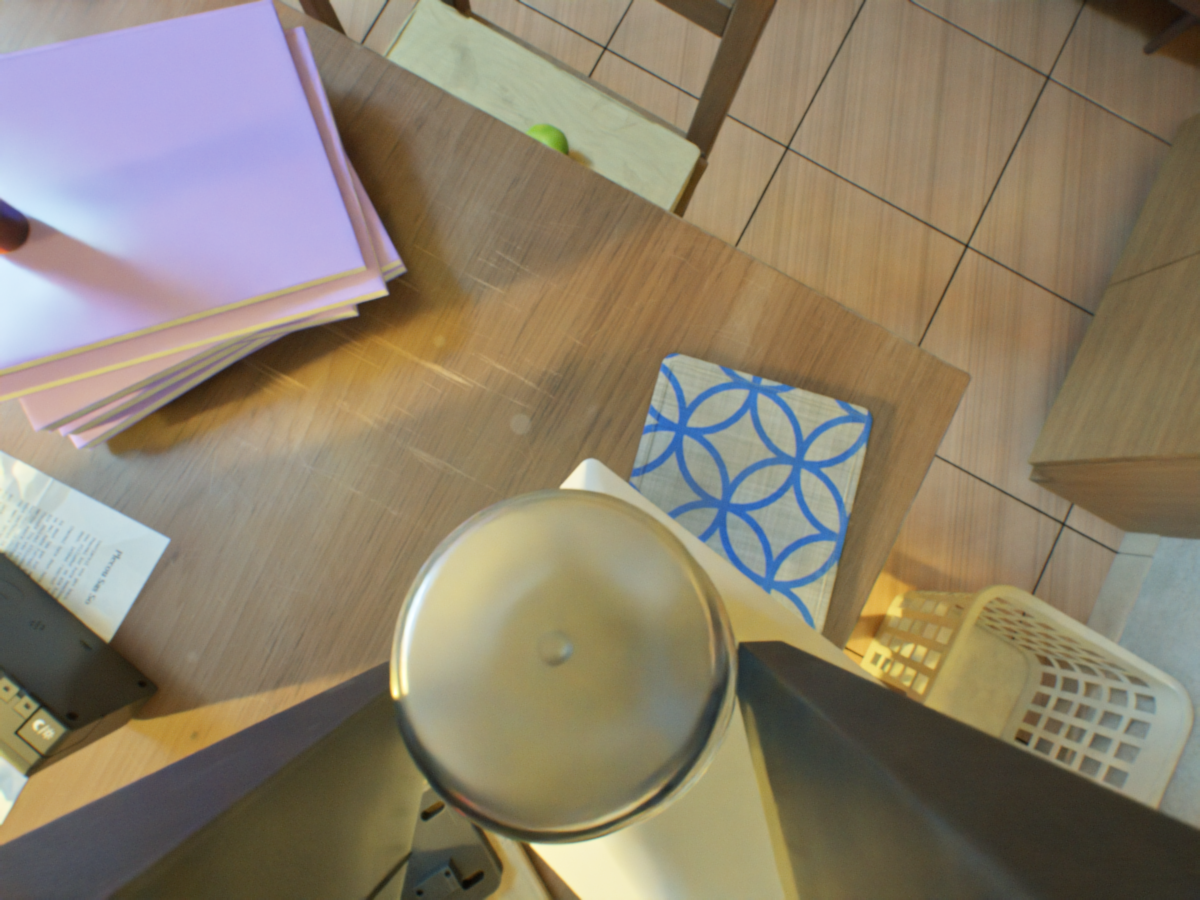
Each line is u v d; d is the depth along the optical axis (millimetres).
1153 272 1078
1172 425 888
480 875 365
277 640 380
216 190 329
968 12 1280
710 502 401
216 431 387
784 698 66
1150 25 1305
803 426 408
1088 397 1075
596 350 406
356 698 69
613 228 413
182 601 379
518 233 409
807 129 1239
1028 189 1259
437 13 723
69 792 367
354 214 347
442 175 409
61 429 355
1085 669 1153
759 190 1223
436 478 394
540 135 666
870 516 410
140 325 317
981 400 1220
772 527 402
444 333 401
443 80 715
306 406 392
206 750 54
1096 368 1092
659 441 402
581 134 721
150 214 323
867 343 418
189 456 385
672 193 726
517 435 399
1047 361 1235
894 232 1234
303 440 390
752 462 404
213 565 381
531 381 402
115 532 379
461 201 408
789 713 65
